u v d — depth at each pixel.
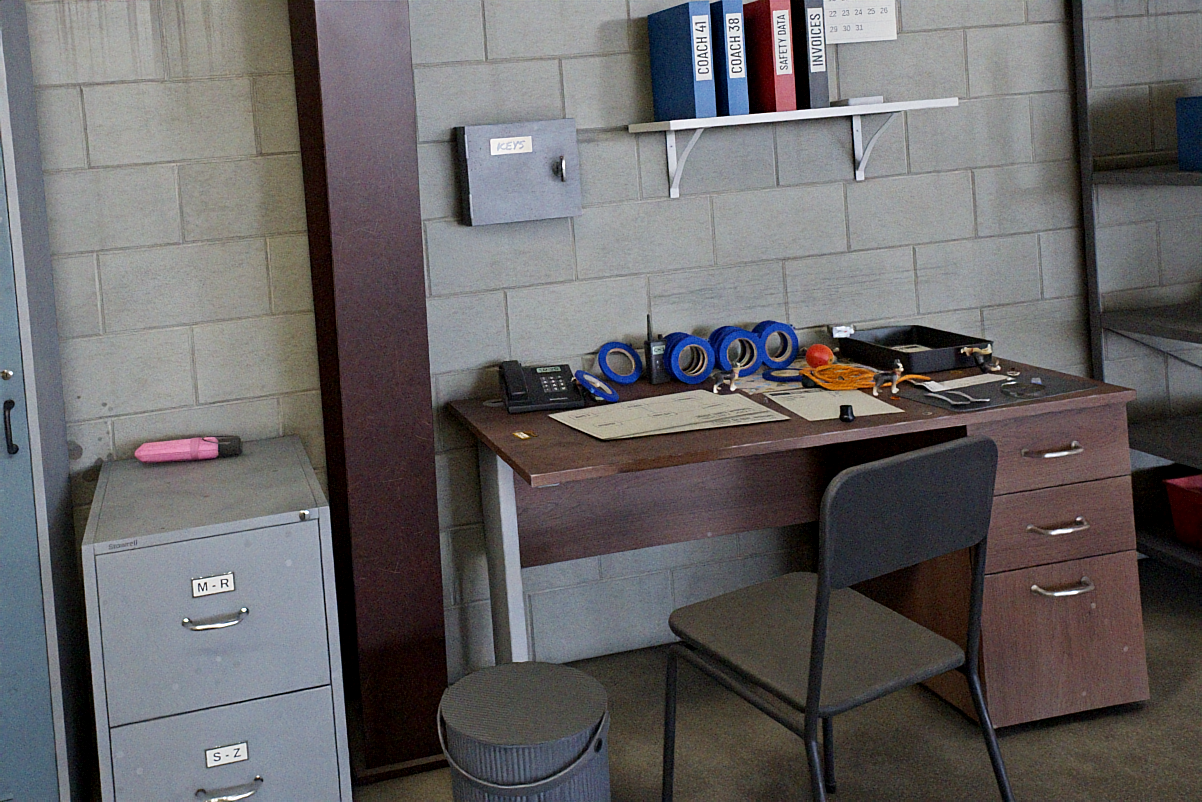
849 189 3.246
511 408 2.787
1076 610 2.607
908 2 3.276
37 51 2.729
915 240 3.298
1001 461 2.555
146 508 2.374
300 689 2.288
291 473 2.538
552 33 3.031
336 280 2.439
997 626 2.560
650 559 3.126
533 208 2.931
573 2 3.042
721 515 2.993
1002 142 3.357
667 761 2.197
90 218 2.764
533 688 2.240
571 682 2.250
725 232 3.160
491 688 2.252
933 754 2.533
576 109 3.051
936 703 2.743
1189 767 2.452
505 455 2.457
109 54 2.767
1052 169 3.399
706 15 2.842
